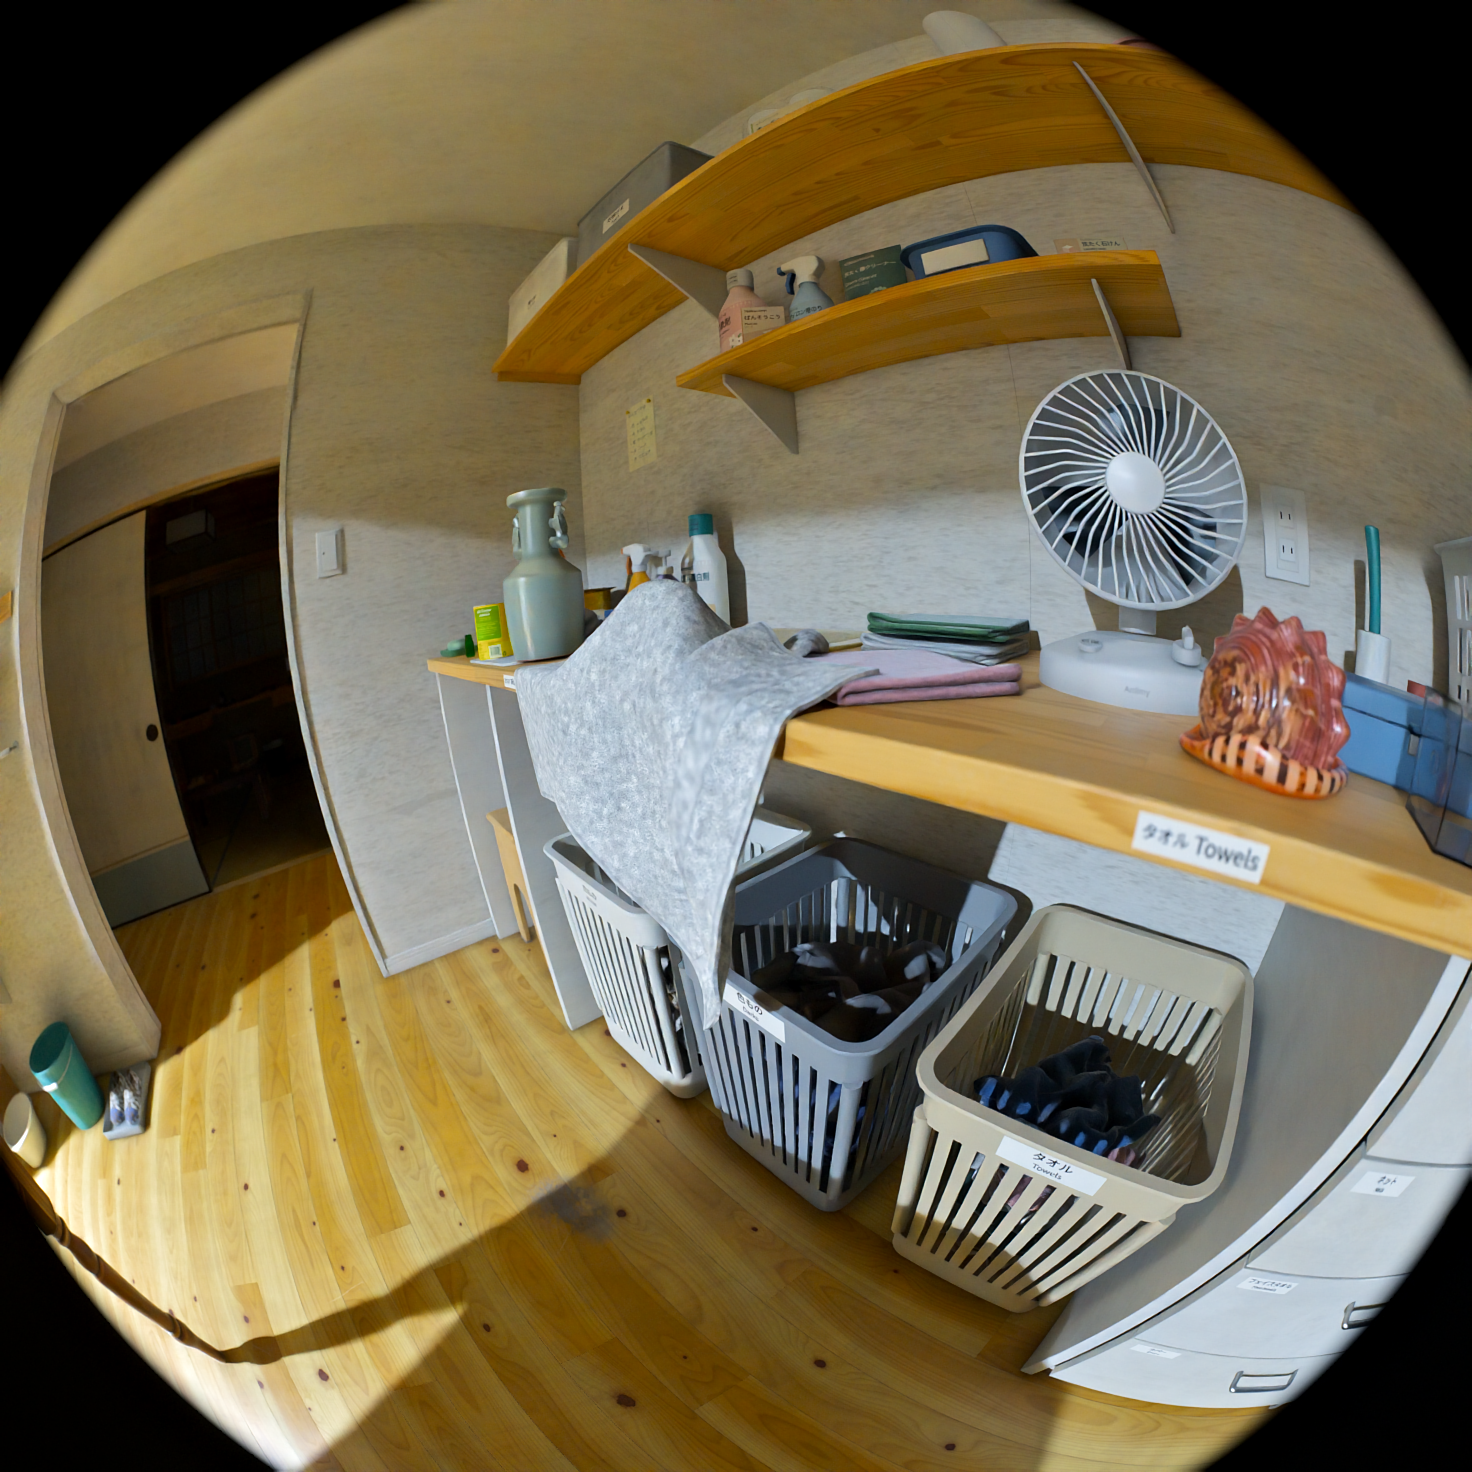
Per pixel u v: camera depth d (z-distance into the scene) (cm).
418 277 85.9
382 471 103.9
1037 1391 26.7
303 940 142.7
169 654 270.9
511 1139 84.8
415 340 95.1
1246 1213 15.8
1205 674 23.0
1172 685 32.5
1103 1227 43.8
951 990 63.2
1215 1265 15.1
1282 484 32.7
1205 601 47.0
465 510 123.2
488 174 64.5
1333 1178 8.8
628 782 53.0
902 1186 53.4
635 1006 93.8
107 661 107.0
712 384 77.5
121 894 122.4
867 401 73.8
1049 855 73.6
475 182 66.1
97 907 65.4
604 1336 46.7
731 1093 78.4
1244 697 19.3
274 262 50.5
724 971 46.6
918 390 66.8
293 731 380.3
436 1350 36.1
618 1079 102.8
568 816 56.7
